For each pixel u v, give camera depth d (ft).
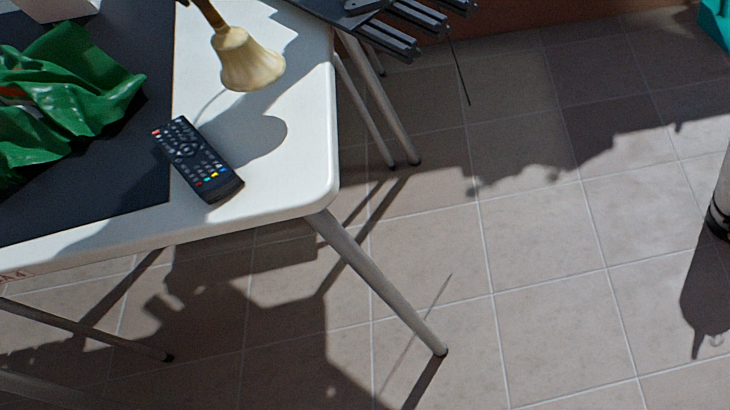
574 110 5.774
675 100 5.856
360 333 4.439
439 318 4.509
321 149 2.294
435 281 4.692
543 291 4.643
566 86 5.967
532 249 4.863
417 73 6.071
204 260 4.798
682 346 4.383
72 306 4.562
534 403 4.141
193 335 4.428
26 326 4.467
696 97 5.881
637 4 6.566
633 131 5.617
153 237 2.068
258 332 4.442
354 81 6.001
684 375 4.257
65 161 2.252
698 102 5.841
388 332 4.444
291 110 2.414
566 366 4.294
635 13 6.644
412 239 4.917
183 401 4.146
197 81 2.511
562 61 6.181
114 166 2.239
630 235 4.944
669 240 4.916
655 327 4.470
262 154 2.279
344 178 5.285
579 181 5.271
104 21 2.732
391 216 5.050
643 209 5.097
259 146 2.303
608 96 5.886
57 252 2.026
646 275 4.726
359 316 4.518
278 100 2.447
